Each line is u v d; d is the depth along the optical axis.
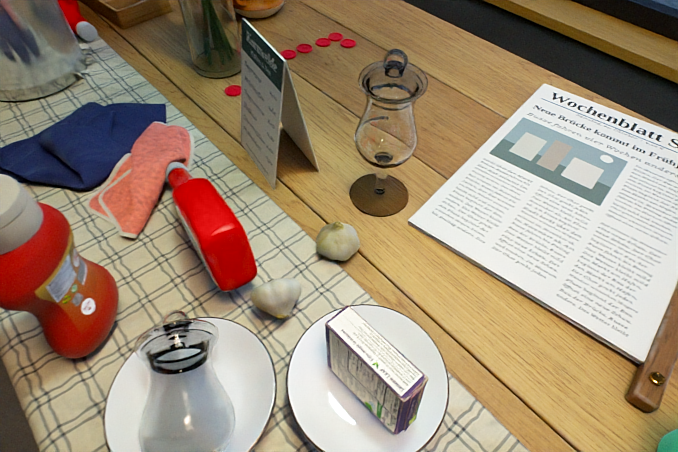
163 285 0.449
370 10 0.848
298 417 0.339
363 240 0.491
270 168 0.527
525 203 0.519
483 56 0.747
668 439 0.350
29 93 0.631
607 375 0.398
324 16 0.830
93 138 0.560
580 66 1.404
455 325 0.427
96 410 0.369
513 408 0.379
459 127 0.624
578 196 0.527
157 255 0.472
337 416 0.362
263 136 0.516
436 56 0.744
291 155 0.579
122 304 0.434
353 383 0.352
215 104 0.647
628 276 0.453
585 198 0.525
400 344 0.396
